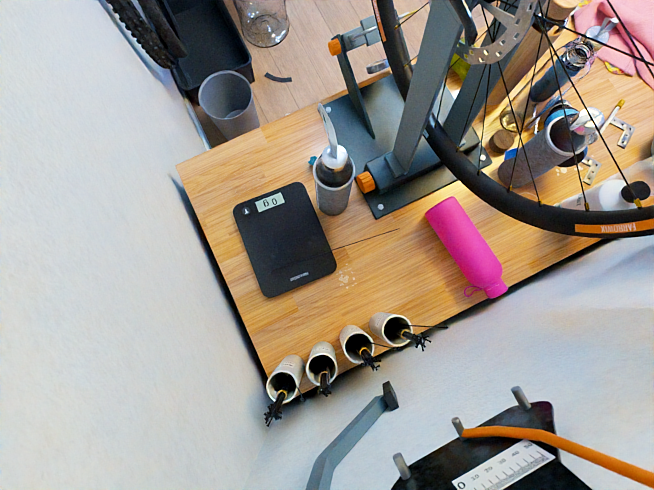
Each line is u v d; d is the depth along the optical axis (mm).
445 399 403
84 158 440
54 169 365
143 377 346
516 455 224
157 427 330
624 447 214
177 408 379
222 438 446
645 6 833
